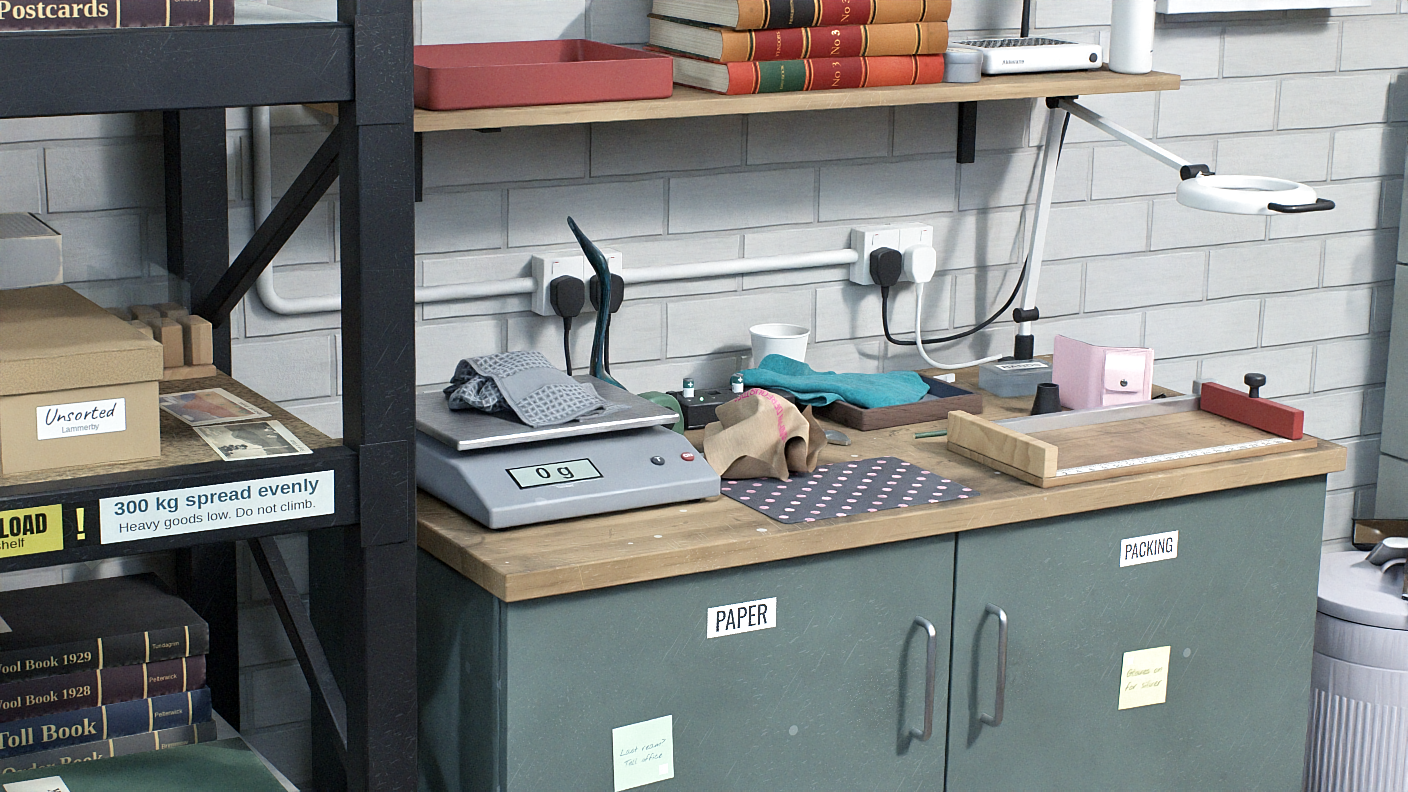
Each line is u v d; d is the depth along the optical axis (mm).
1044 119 3687
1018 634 3067
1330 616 3723
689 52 3176
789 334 3468
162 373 2496
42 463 2459
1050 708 3119
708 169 3420
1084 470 3069
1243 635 3259
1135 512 3120
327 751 3212
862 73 3200
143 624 2865
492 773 2772
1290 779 3361
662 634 2806
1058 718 3130
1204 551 3193
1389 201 4072
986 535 3009
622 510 2906
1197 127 3836
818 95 3143
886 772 3010
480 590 2750
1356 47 3964
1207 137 3851
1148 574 3153
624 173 3356
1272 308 3994
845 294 3577
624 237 3377
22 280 2758
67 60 2319
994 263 3698
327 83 2451
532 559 2719
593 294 3314
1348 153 4004
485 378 2986
